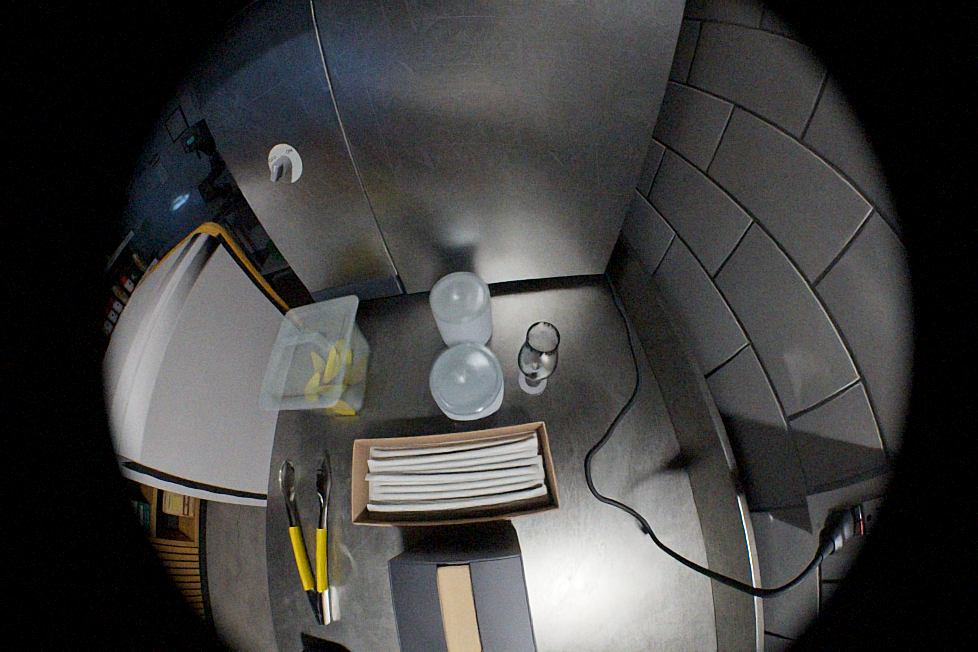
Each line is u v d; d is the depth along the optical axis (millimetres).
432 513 242
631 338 413
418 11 117
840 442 92
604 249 422
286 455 293
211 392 278
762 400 200
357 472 245
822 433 115
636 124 237
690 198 277
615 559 239
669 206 326
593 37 152
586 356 401
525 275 454
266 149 174
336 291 399
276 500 251
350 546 238
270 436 422
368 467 273
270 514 237
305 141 190
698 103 200
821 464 109
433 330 426
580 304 460
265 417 424
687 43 162
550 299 466
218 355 315
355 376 357
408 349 406
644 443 322
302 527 239
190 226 1211
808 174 102
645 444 321
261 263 1930
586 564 239
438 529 264
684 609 182
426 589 145
